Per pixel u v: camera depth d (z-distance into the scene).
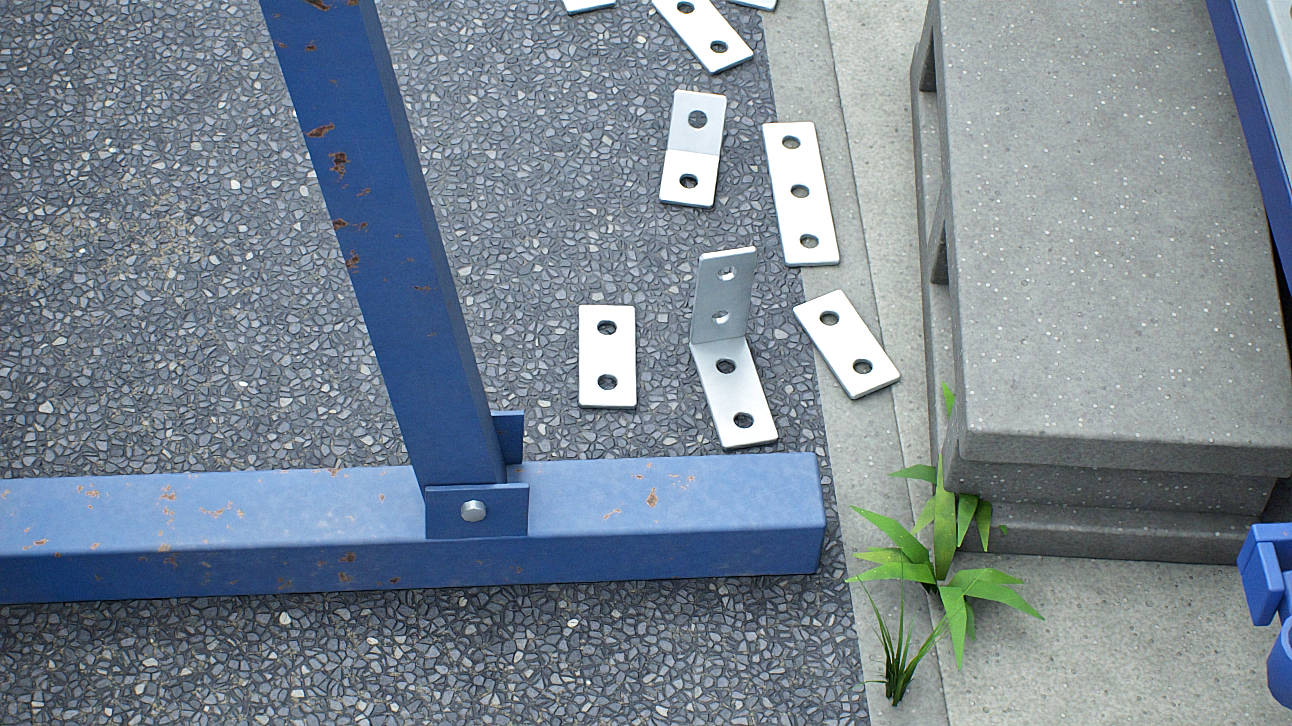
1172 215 1.818
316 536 1.720
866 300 1.943
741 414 1.872
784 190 1.994
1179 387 1.730
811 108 2.053
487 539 1.730
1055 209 1.815
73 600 1.745
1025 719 1.736
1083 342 1.747
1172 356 1.745
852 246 1.972
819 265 1.959
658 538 1.745
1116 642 1.776
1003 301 1.764
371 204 1.476
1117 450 1.713
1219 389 1.731
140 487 1.734
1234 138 1.865
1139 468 1.728
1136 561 1.816
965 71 1.887
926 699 1.745
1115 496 1.786
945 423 1.831
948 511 1.783
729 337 1.906
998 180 1.827
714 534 1.747
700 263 1.831
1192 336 1.756
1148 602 1.796
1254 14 1.621
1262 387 1.734
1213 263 1.795
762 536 1.754
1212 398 1.726
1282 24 1.586
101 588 1.736
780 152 2.017
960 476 1.771
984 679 1.752
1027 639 1.773
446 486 1.683
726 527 1.745
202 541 1.712
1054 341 1.746
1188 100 1.884
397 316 1.554
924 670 1.758
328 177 1.456
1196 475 1.765
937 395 1.846
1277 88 1.584
